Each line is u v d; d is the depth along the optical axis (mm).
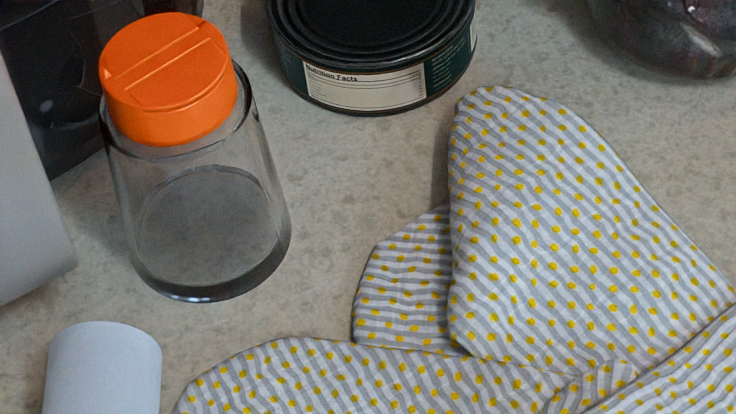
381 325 573
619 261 566
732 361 544
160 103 521
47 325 593
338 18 638
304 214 615
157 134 531
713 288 566
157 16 547
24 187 510
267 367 566
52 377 536
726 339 549
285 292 593
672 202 603
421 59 621
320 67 625
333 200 618
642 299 559
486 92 610
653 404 523
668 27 608
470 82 650
